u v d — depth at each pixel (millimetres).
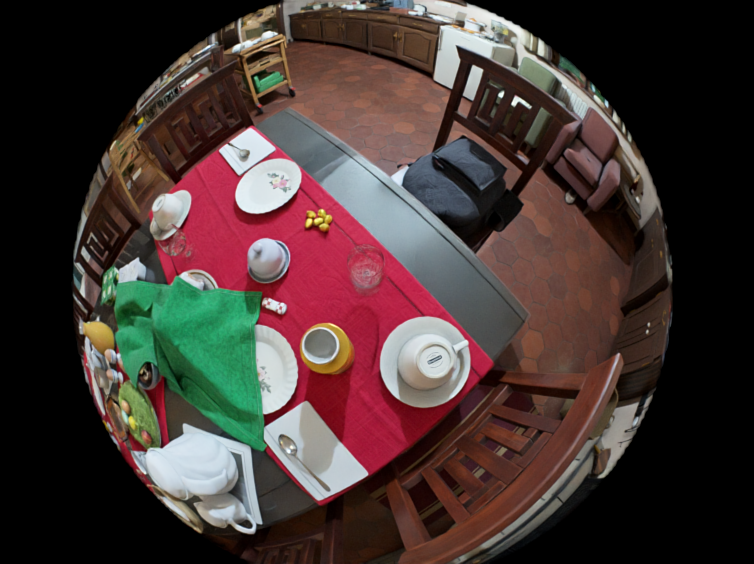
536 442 317
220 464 395
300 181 688
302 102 1948
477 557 457
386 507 1050
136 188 1704
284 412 533
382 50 2092
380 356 551
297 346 578
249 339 566
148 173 1817
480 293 621
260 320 595
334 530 434
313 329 433
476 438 479
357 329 590
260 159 739
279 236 659
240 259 642
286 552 352
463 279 632
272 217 678
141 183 1781
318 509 1043
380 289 617
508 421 456
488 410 544
